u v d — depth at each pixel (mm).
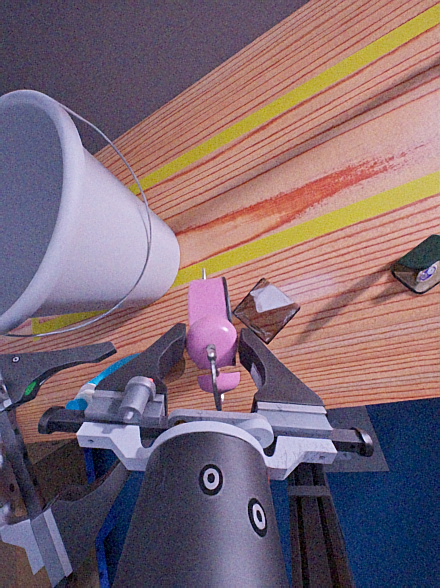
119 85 449
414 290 299
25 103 222
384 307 312
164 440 82
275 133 400
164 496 63
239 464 72
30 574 911
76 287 231
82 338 532
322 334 338
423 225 305
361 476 889
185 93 489
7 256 333
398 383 297
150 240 311
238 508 60
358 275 328
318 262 351
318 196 361
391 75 339
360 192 338
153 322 458
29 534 129
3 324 192
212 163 444
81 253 212
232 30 412
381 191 328
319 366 335
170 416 90
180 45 413
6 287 310
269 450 110
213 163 443
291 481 322
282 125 397
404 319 302
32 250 366
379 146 335
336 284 338
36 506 135
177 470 69
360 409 536
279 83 407
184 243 450
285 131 393
